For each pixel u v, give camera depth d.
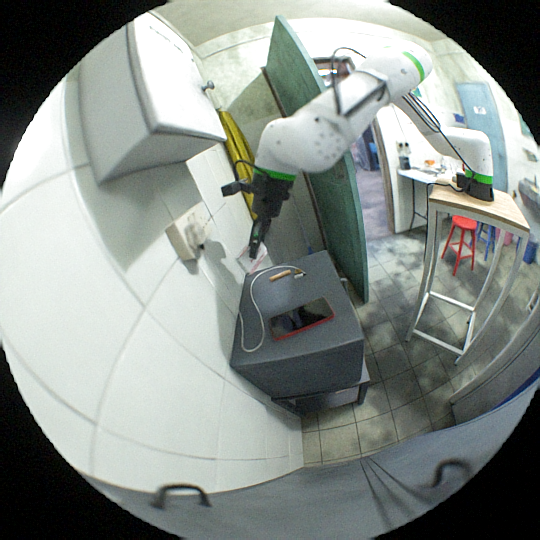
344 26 0.454
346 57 0.770
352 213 0.949
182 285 0.346
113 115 0.108
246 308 0.550
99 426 0.068
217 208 0.632
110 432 0.076
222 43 0.659
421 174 1.117
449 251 1.271
